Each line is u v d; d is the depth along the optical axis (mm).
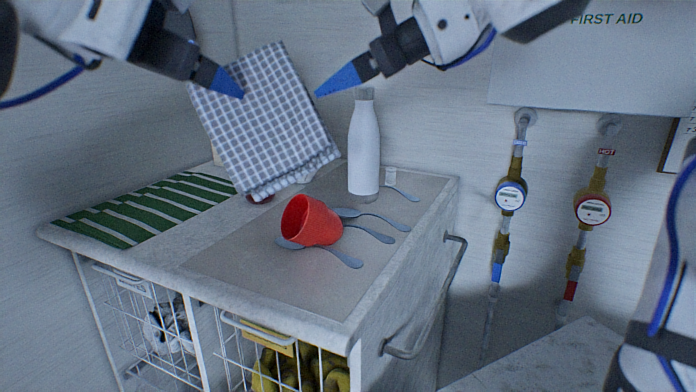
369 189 857
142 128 981
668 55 647
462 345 1251
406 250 700
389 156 1120
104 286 933
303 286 603
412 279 762
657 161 835
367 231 733
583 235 898
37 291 831
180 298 1056
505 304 1127
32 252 809
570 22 691
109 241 732
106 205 888
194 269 649
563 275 1018
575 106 735
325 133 494
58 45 362
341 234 705
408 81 1015
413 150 1080
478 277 1134
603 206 823
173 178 1045
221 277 627
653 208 870
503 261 1011
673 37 636
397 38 455
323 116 1171
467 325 1214
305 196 662
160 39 404
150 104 989
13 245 776
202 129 1154
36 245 813
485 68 920
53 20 336
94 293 914
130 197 930
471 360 1257
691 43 629
